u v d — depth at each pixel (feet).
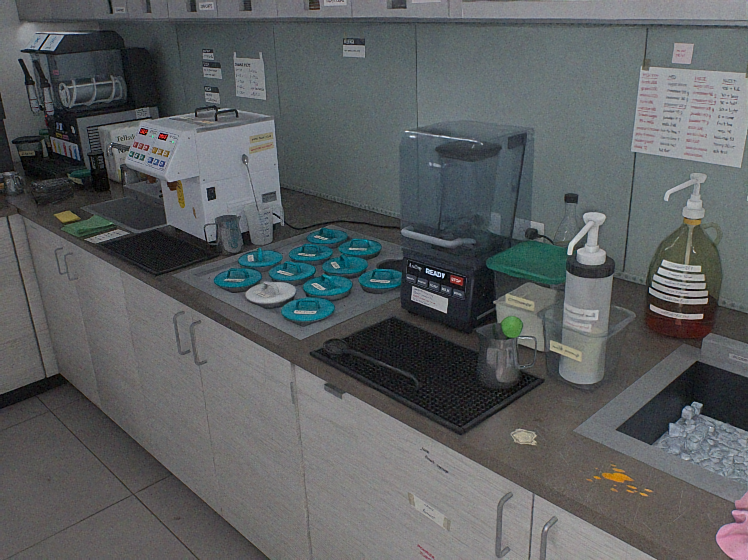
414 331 5.625
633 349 5.237
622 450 4.105
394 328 5.683
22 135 12.279
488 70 6.871
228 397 6.589
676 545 3.402
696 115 5.550
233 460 6.921
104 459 9.150
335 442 5.490
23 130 12.270
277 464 6.258
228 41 9.904
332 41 8.359
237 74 9.966
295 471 6.051
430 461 4.644
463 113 7.248
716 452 4.718
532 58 6.479
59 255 9.019
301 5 6.509
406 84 7.703
